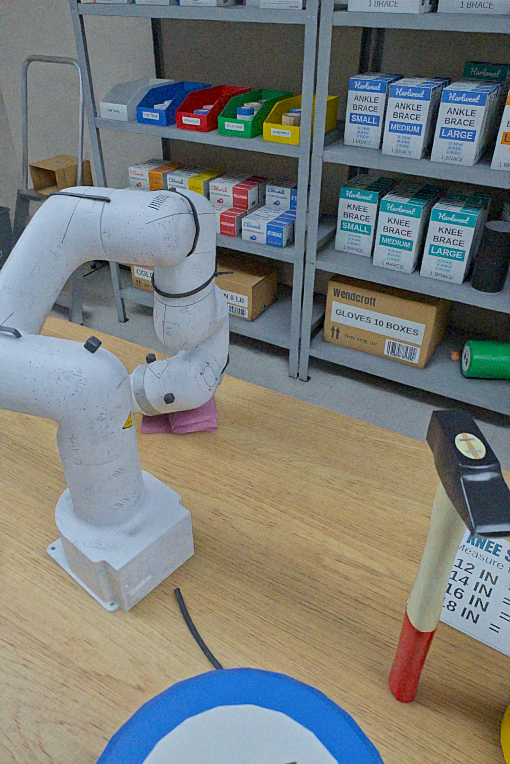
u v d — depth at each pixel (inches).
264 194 88.15
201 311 29.13
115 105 82.81
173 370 30.70
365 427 34.83
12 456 32.70
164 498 26.14
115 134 106.83
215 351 32.90
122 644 23.59
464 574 26.24
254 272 93.27
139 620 24.46
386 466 32.09
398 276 73.92
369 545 27.67
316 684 22.28
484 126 63.43
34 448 33.25
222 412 35.98
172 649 23.42
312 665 22.89
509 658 23.14
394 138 66.84
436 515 16.29
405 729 20.96
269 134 73.16
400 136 66.39
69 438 21.72
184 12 69.76
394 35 75.60
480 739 20.70
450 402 85.91
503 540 27.83
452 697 21.89
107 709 21.51
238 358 95.56
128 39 95.50
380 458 32.61
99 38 98.18
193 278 28.19
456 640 23.75
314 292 101.36
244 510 29.46
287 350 97.60
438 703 21.71
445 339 88.51
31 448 33.25
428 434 16.49
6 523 28.74
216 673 11.59
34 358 20.94
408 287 73.28
